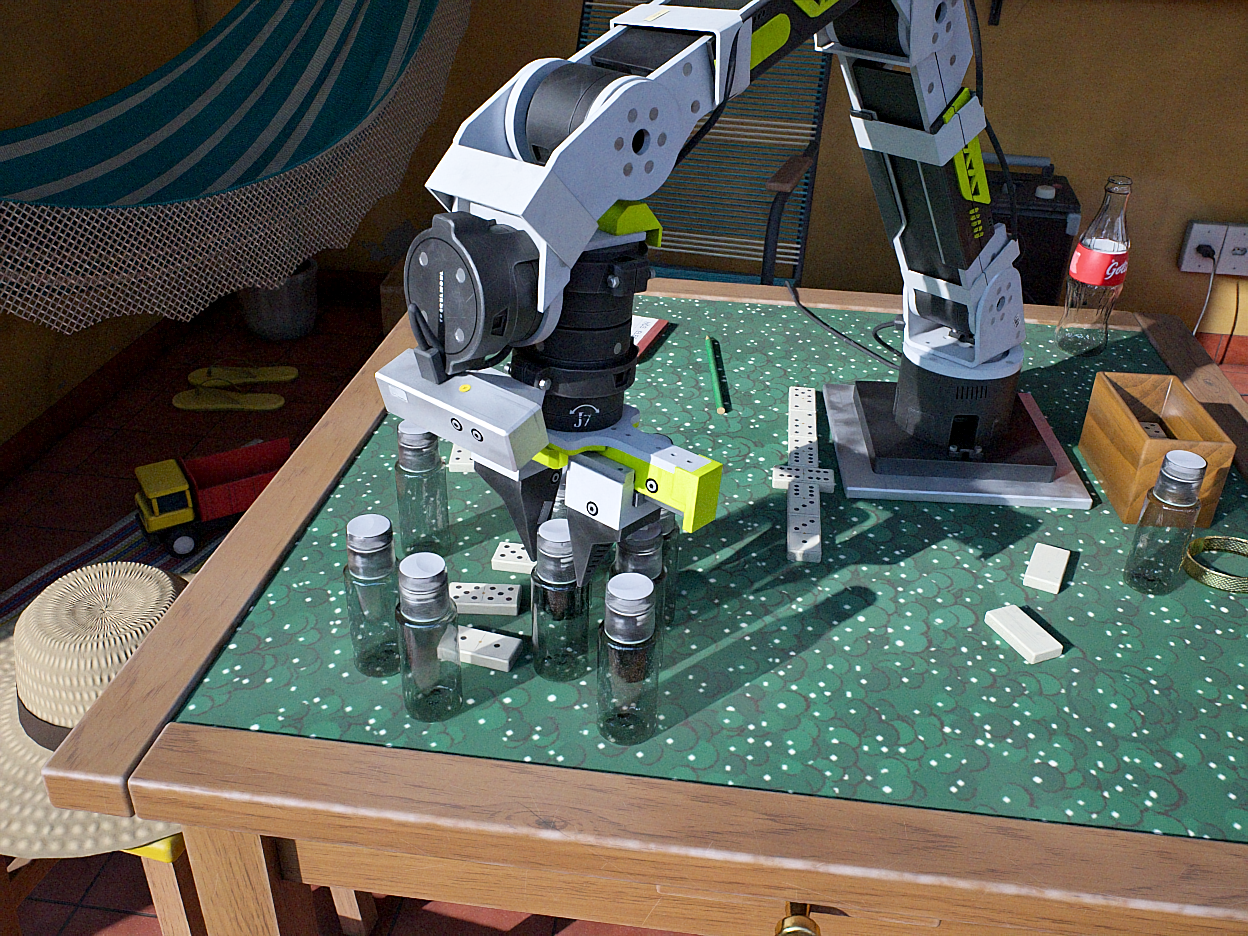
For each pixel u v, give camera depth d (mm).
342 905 1355
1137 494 839
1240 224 2777
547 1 2749
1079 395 1047
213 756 614
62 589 1051
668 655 705
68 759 609
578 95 512
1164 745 645
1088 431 933
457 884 692
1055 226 2508
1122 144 2735
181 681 666
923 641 723
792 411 983
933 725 655
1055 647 707
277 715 649
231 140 2089
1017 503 868
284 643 706
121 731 629
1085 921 553
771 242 1856
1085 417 941
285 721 645
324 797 590
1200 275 2864
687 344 1127
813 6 569
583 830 576
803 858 563
